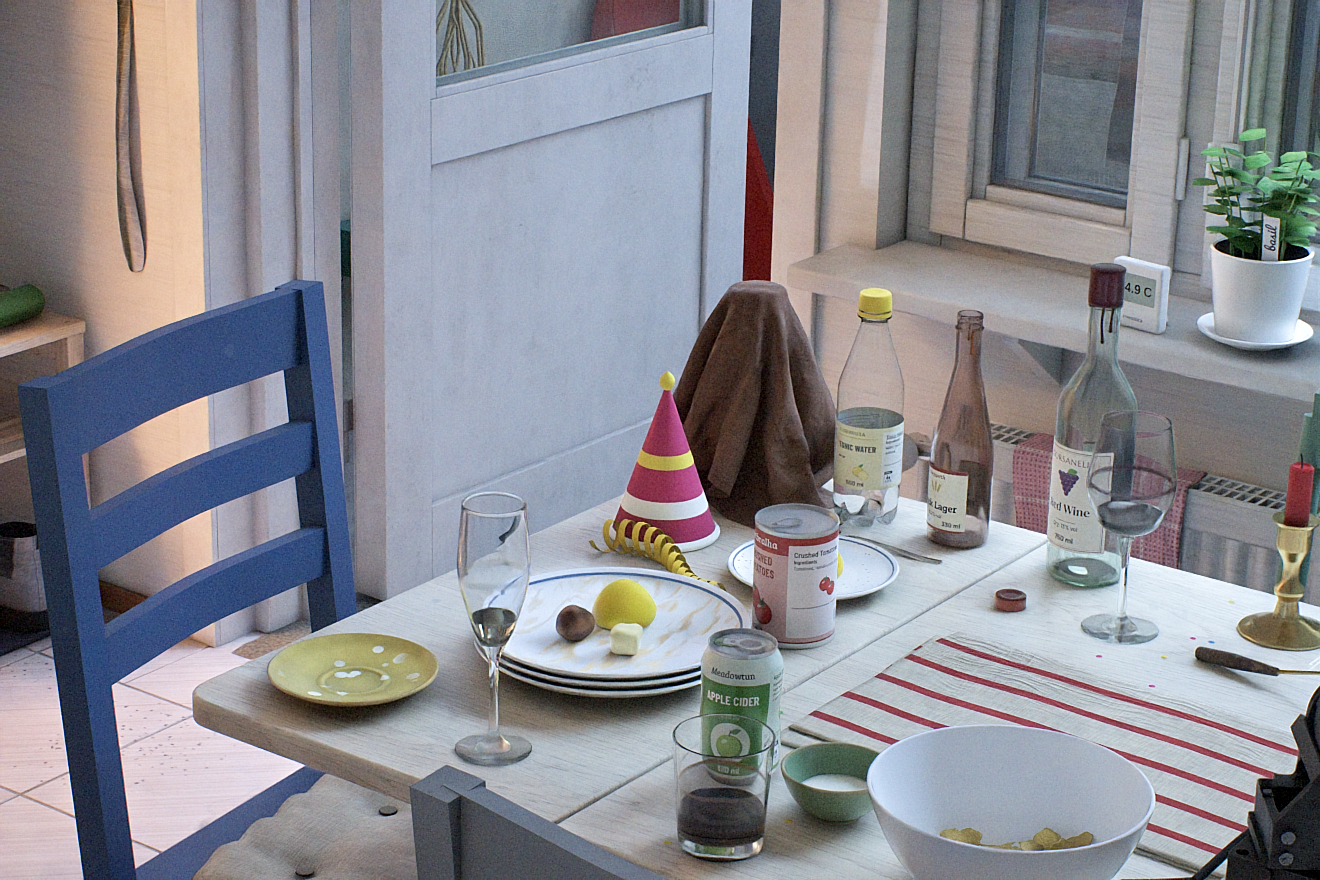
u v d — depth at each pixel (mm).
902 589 2716
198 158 4135
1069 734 2418
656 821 2257
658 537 2756
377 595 4545
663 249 4919
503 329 4631
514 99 4507
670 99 4821
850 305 3545
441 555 4617
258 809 2886
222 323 2780
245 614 4423
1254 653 2594
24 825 3826
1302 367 3096
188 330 2743
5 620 4422
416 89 4324
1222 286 3125
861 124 3468
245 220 4235
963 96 3428
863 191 3491
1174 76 3258
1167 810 2290
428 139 4370
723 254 5040
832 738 2397
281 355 2858
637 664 2482
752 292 2859
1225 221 3267
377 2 4228
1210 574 3231
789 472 2870
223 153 4168
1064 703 2476
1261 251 3181
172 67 4119
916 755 2204
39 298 4335
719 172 4976
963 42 3409
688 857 2202
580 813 2267
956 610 2671
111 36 4194
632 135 4781
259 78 4151
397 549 4528
